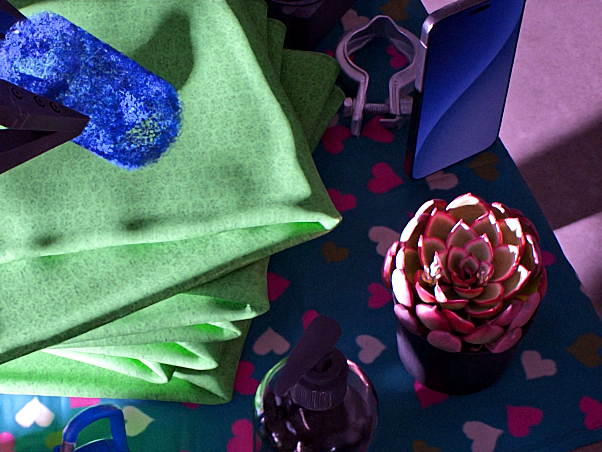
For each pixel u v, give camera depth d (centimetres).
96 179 92.0
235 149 92.5
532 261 88.0
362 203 102.4
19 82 63.1
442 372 91.5
